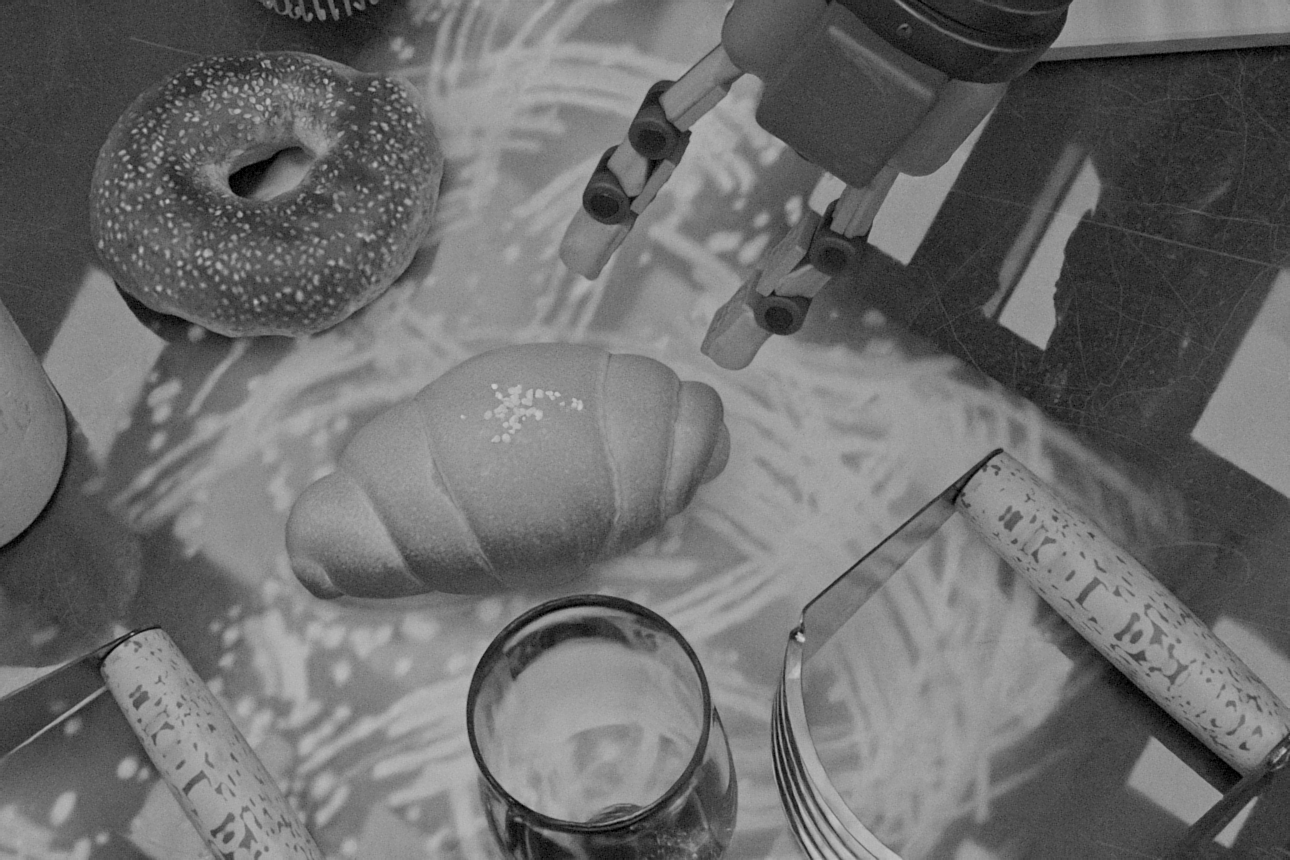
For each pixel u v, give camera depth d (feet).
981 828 2.825
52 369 3.037
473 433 2.815
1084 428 2.956
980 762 2.847
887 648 2.888
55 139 3.127
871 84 2.322
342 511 2.843
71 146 3.123
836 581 2.755
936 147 2.429
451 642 2.915
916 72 2.321
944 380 2.981
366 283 2.985
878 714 2.866
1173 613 2.798
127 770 2.888
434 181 3.033
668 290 3.030
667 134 2.544
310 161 3.101
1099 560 2.816
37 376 2.893
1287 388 2.959
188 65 3.066
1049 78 3.089
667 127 2.541
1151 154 3.054
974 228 3.036
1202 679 2.772
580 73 3.117
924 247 3.031
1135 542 2.913
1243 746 2.760
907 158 2.442
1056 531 2.828
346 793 2.869
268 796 2.792
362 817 2.860
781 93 2.352
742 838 2.834
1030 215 3.037
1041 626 2.889
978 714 2.863
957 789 2.839
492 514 2.806
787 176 3.066
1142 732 2.848
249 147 3.051
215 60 3.058
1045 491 2.853
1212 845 2.806
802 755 2.678
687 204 3.062
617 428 2.831
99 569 2.960
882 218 3.045
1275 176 3.038
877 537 2.929
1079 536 2.827
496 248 3.056
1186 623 2.795
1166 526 2.917
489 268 3.049
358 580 2.848
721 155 3.076
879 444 2.960
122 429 3.010
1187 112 3.068
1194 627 2.796
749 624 2.906
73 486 2.992
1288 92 3.070
